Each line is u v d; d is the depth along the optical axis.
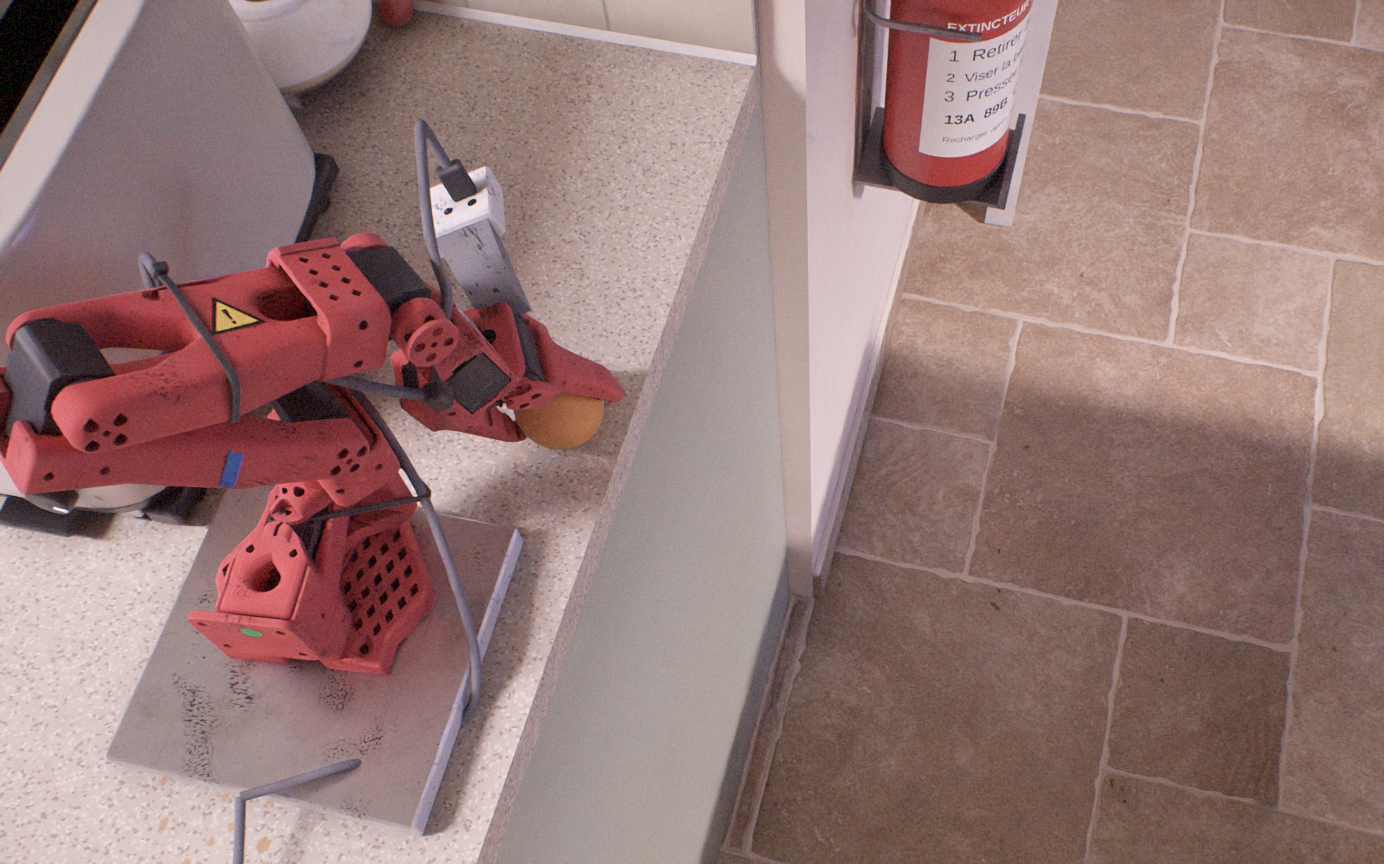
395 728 0.639
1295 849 1.502
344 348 0.525
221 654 0.660
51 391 0.462
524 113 0.828
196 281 0.514
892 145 1.121
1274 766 1.544
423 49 0.855
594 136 0.817
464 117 0.829
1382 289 1.823
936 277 1.866
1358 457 1.713
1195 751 1.556
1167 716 1.576
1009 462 1.734
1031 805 1.538
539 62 0.846
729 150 0.817
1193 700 1.583
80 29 0.597
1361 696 1.576
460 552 0.678
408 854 0.629
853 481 1.732
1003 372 1.793
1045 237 1.888
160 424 0.478
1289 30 2.036
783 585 1.579
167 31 0.616
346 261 0.538
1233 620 1.625
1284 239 1.867
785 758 1.575
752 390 1.082
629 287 0.767
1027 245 1.883
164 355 0.537
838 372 1.398
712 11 0.810
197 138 0.647
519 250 0.782
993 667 1.613
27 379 0.469
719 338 0.910
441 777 0.641
